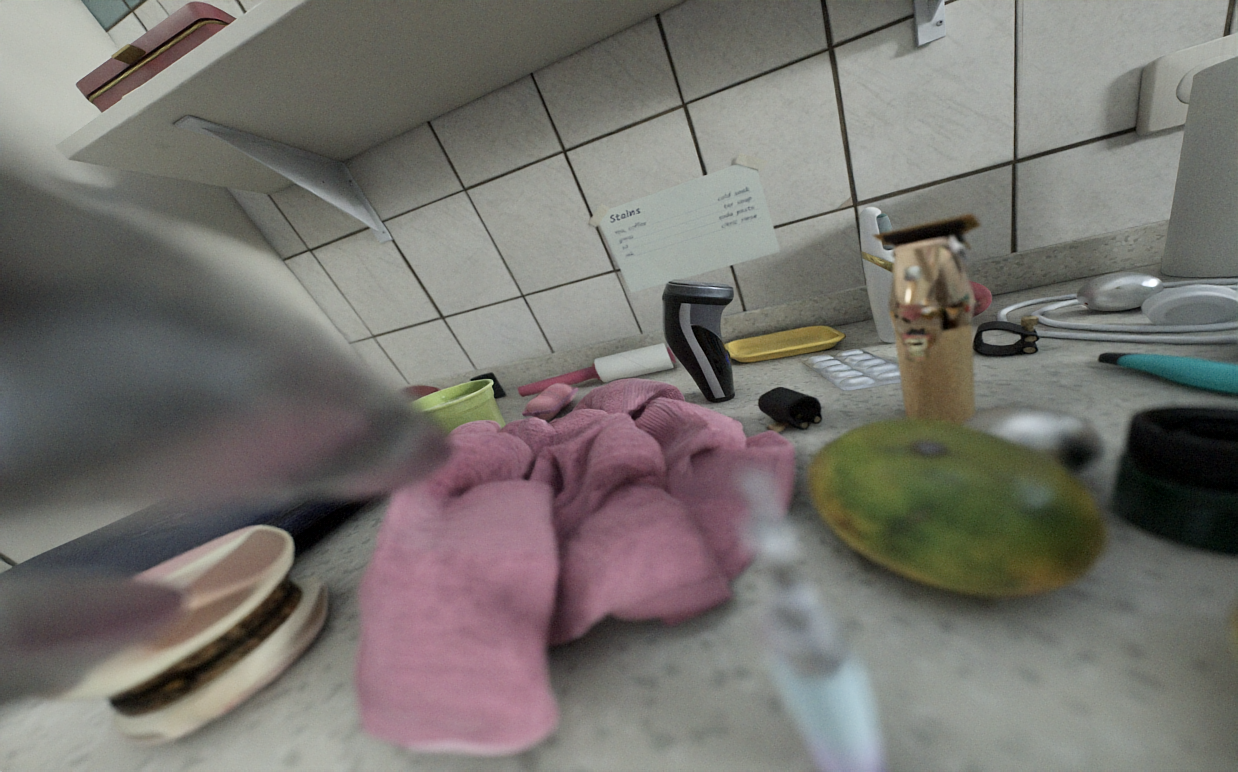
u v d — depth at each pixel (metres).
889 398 0.261
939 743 0.089
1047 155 0.383
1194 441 0.105
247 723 0.142
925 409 0.210
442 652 0.109
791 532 0.165
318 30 0.296
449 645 0.110
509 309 0.574
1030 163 0.388
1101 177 0.384
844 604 0.128
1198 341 0.226
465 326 0.602
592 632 0.142
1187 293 0.246
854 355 0.347
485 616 0.115
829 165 0.419
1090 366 0.235
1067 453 0.140
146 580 0.064
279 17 0.277
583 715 0.115
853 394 0.281
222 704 0.140
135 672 0.128
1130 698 0.089
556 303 0.555
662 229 0.479
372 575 0.129
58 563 0.257
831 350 0.394
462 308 0.588
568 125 0.444
